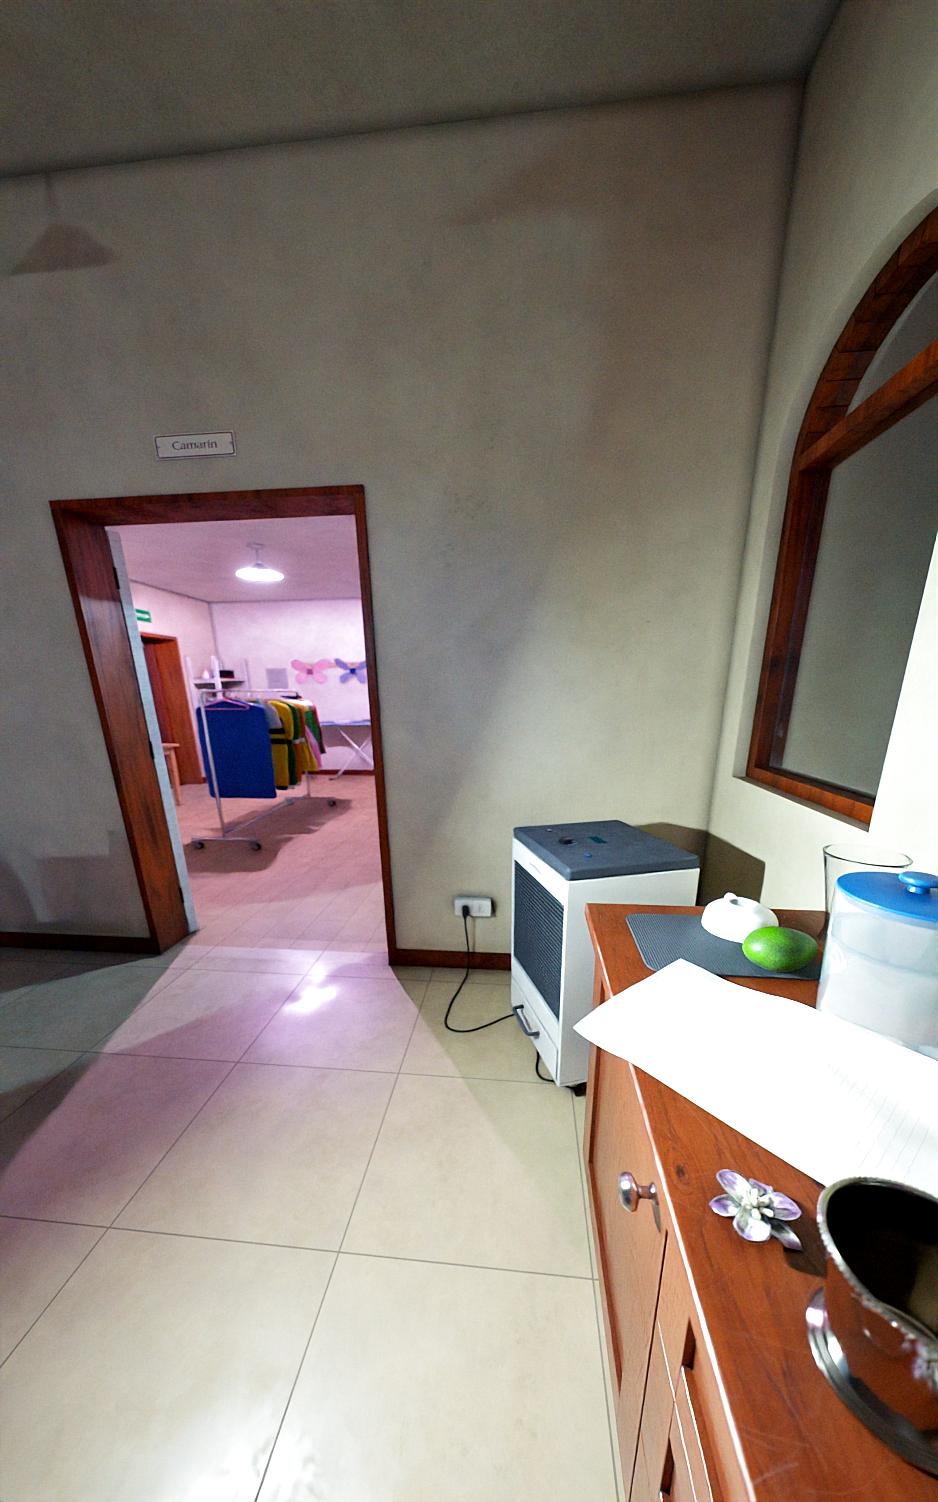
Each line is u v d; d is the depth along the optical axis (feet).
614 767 5.283
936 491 4.309
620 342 4.224
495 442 4.527
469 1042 4.871
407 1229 3.181
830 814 3.293
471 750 5.383
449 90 3.717
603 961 2.250
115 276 4.445
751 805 4.347
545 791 5.434
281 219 4.209
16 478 5.030
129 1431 2.320
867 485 4.345
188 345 4.544
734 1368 0.897
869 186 2.942
